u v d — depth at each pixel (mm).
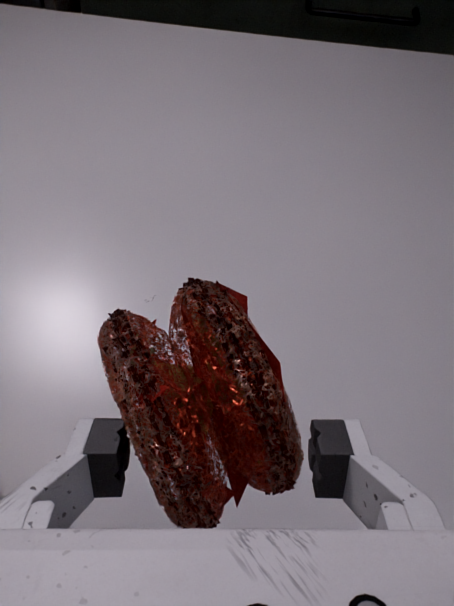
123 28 611
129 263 420
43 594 101
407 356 388
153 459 133
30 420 343
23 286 401
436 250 448
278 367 139
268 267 427
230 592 101
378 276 429
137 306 398
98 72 560
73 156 486
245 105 545
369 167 503
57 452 333
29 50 574
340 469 148
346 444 149
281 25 819
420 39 816
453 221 469
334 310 407
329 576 104
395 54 616
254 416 135
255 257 432
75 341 378
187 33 614
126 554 108
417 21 760
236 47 604
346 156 510
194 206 460
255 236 445
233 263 427
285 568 106
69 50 579
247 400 136
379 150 518
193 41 605
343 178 492
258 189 477
